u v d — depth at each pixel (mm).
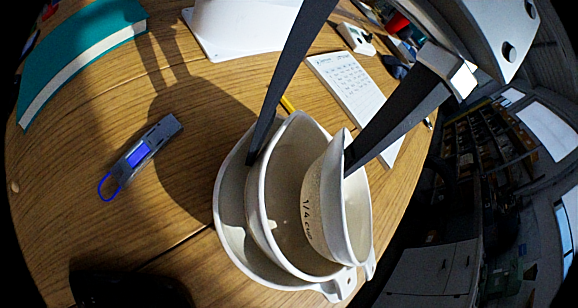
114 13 96
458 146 2606
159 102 134
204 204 130
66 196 58
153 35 147
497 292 442
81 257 50
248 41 190
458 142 2754
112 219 83
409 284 1018
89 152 84
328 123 235
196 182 132
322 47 310
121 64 118
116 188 93
